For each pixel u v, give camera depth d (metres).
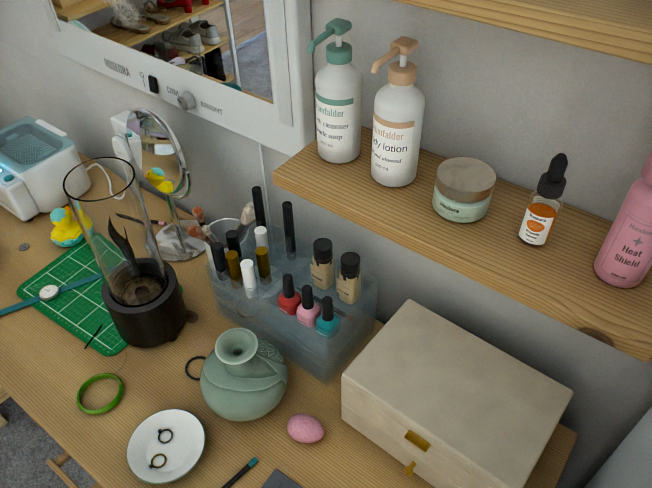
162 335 0.872
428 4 0.405
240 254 0.874
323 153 0.659
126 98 1.074
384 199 0.615
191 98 0.864
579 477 0.889
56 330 0.928
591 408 0.775
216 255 0.829
